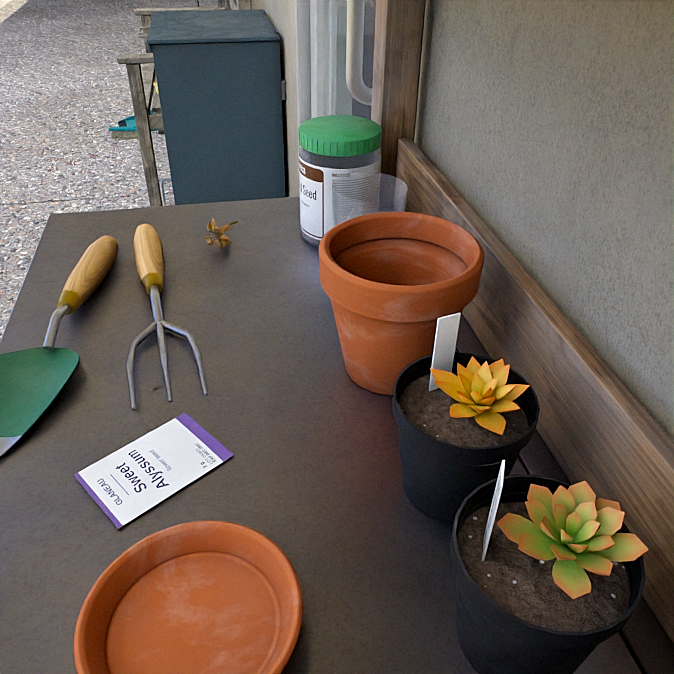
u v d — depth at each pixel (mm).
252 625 346
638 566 298
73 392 512
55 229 746
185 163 2073
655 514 351
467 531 326
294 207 804
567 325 441
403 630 353
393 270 541
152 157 2613
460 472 374
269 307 617
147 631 342
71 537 400
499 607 277
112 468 442
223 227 691
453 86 658
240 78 1954
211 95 1966
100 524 408
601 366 404
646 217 383
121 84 4457
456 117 659
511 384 385
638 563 299
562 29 450
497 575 304
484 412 378
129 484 431
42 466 447
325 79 1618
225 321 596
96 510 417
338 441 471
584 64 428
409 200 737
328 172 659
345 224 507
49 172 3124
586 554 293
